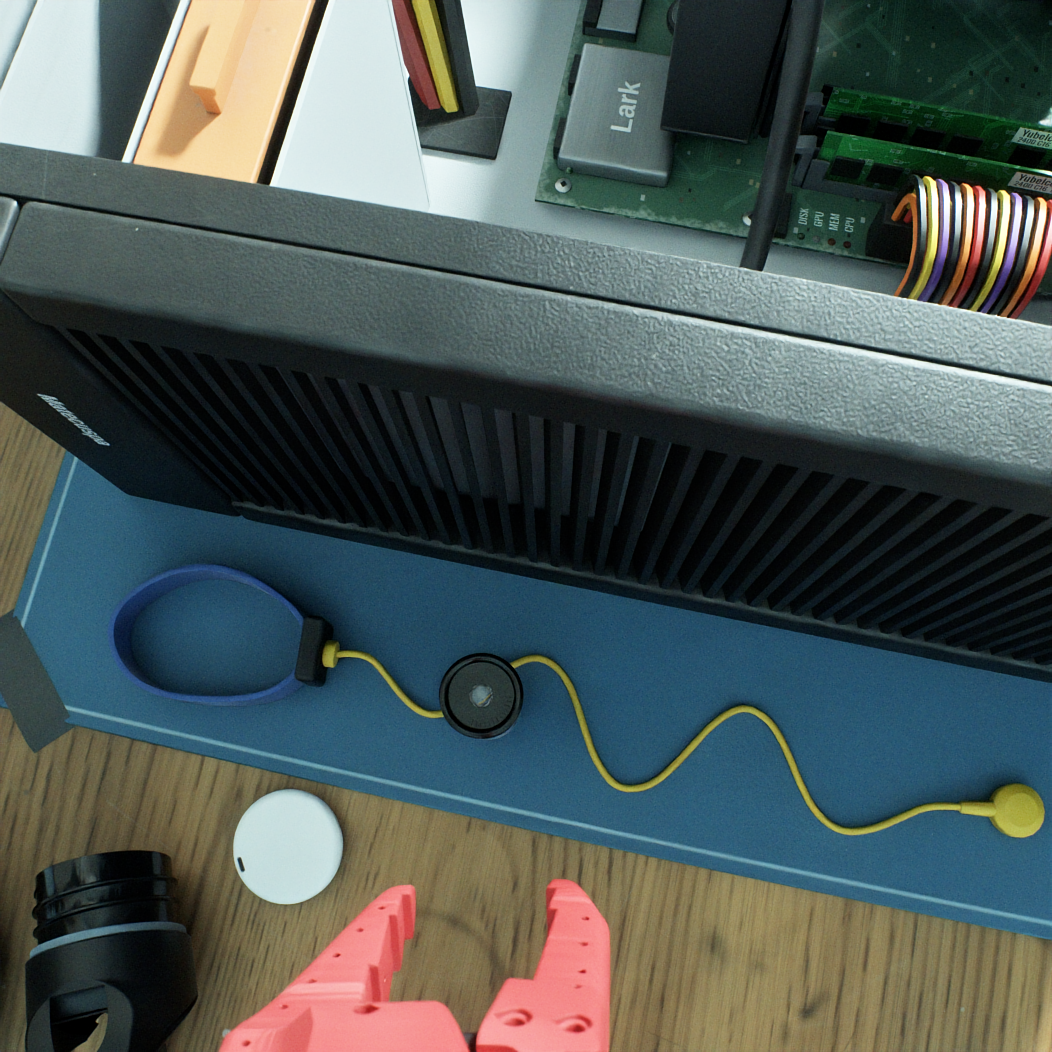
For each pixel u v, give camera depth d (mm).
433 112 432
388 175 354
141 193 229
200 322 222
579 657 400
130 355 271
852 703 392
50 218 229
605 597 405
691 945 374
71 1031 344
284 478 369
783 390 213
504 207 424
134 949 332
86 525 419
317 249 226
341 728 396
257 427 304
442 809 387
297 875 376
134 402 297
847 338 215
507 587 407
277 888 375
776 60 352
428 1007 177
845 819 381
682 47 356
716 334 216
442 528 366
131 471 376
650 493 276
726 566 332
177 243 226
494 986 373
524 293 220
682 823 383
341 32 279
